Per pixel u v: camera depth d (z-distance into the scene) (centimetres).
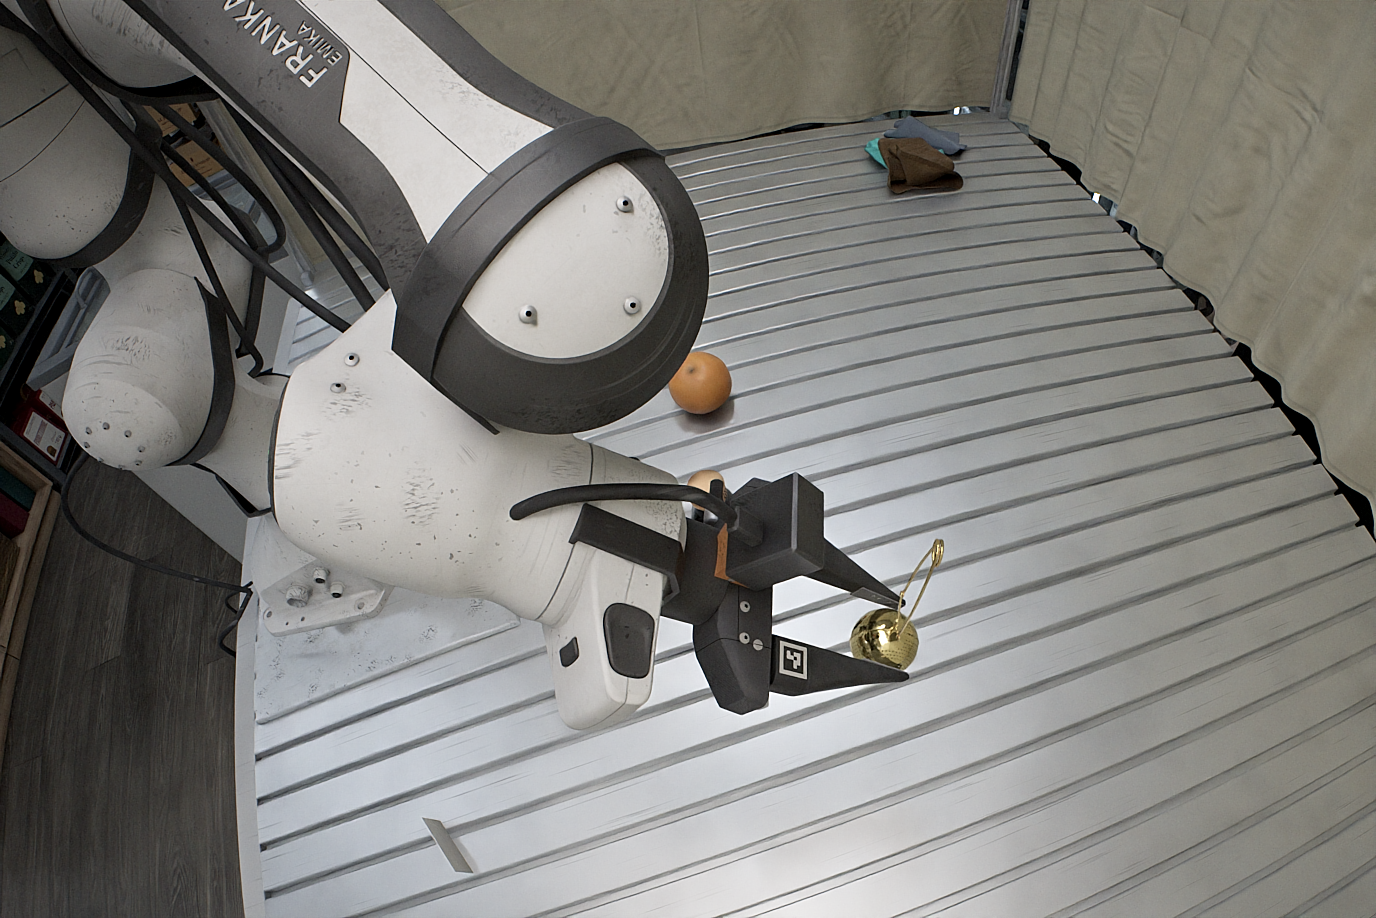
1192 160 78.0
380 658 61.7
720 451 73.4
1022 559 69.5
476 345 16.7
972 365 80.0
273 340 107.6
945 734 62.2
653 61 85.1
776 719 62.2
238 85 11.2
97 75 12.3
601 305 17.4
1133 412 78.5
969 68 102.2
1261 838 59.3
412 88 13.3
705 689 63.0
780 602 66.5
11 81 15.7
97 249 25.9
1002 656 65.3
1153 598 69.9
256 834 55.3
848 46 91.4
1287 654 66.8
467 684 62.1
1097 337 83.5
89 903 123.9
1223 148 70.7
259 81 11.4
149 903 126.5
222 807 138.0
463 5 65.6
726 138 100.6
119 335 29.0
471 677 63.6
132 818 134.2
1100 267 90.0
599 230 16.5
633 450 73.2
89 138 21.1
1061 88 95.0
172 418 33.1
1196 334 86.7
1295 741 64.4
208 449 38.9
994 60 101.2
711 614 34.8
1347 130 54.5
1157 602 68.3
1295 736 63.4
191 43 10.1
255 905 52.7
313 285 87.1
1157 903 56.9
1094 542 70.7
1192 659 66.0
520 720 61.0
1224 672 65.7
